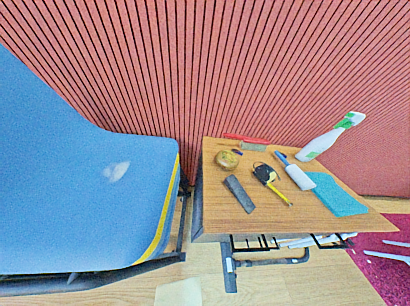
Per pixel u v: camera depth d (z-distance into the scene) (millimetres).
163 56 334
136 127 524
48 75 364
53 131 306
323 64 359
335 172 899
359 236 1078
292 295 711
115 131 539
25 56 327
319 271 829
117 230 206
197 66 354
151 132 557
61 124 323
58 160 293
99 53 325
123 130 536
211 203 291
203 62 347
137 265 277
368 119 524
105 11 269
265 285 725
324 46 325
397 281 851
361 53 341
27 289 153
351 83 402
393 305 746
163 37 304
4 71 240
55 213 215
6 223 192
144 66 351
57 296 569
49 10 269
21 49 319
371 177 985
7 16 271
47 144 291
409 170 903
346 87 412
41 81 289
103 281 179
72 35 301
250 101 443
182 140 594
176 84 391
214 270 739
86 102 431
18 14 269
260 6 269
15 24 281
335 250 959
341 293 757
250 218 278
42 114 290
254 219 278
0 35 296
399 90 425
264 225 271
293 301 693
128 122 503
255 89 410
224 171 390
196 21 284
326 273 827
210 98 431
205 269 735
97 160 331
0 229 185
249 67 364
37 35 296
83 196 246
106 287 615
